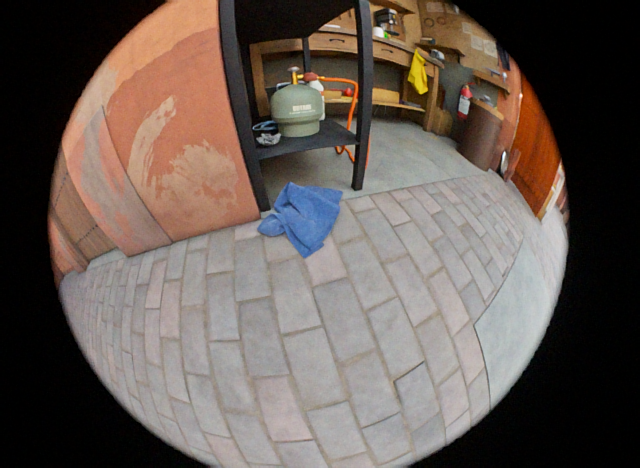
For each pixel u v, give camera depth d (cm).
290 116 49.5
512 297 22.5
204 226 53.7
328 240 51.1
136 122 20.7
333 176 73.5
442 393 14.7
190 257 48.9
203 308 37.5
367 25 19.9
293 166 81.6
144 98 17.7
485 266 36.3
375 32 57.5
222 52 21.7
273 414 18.7
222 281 43.3
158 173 34.2
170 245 53.1
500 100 40.1
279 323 35.6
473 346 20.4
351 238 51.4
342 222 55.6
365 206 60.0
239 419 16.2
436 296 35.0
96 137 12.3
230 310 37.5
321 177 73.4
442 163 84.9
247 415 17.7
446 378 17.8
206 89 25.1
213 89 25.8
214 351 29.2
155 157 30.6
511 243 38.1
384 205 59.9
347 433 13.8
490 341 17.8
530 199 46.9
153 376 17.4
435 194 63.7
